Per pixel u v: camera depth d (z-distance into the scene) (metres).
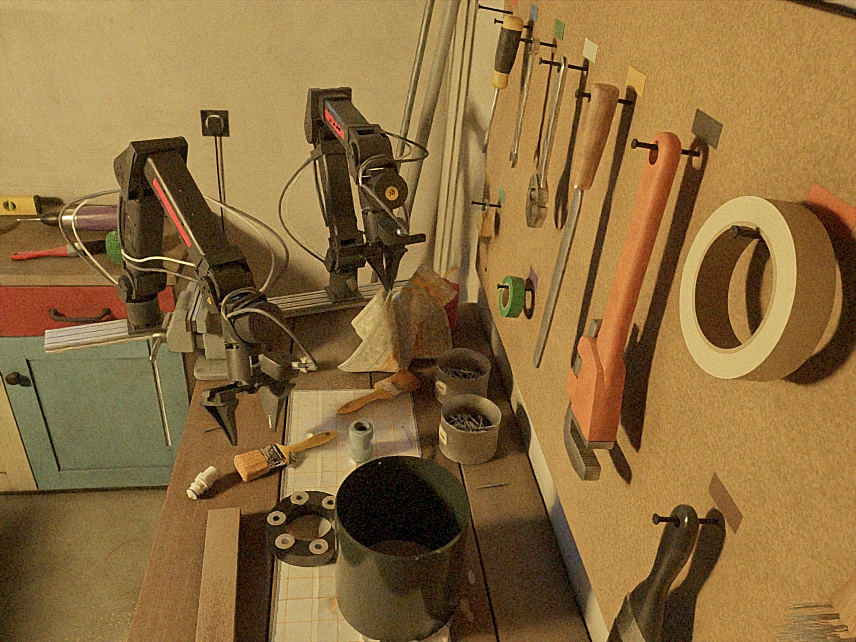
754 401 0.483
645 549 0.655
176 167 1.089
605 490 0.751
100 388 1.908
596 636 0.882
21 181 2.015
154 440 2.026
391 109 2.029
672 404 0.600
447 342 1.414
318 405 1.254
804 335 0.383
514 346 1.129
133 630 0.866
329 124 1.356
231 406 1.041
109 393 1.921
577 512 0.839
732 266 0.466
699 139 0.552
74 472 2.044
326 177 1.440
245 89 1.952
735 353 0.417
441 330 1.413
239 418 1.213
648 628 0.567
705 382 0.546
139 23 1.832
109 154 2.003
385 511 0.972
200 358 1.330
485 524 1.047
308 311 1.509
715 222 0.451
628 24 0.683
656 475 0.631
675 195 0.592
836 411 0.404
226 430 1.077
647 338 0.647
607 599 0.748
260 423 1.205
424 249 2.284
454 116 1.887
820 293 0.377
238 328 1.037
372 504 0.954
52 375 1.869
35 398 1.892
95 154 1.999
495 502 1.085
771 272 0.463
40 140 1.960
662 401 0.619
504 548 1.011
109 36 1.840
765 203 0.404
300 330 1.460
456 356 1.323
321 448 1.160
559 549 1.026
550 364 0.940
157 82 1.915
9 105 1.902
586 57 0.796
